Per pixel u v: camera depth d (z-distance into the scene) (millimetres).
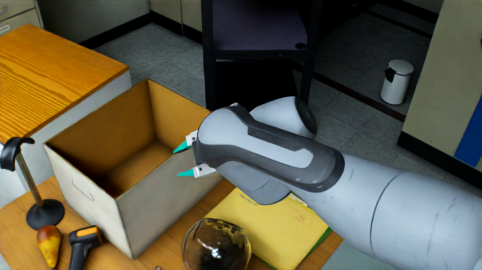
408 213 416
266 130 559
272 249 1151
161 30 3666
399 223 419
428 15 3947
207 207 1268
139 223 1074
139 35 3597
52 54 1889
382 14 4028
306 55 2160
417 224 405
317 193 484
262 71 2864
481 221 382
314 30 2066
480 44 1942
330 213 483
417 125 2430
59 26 3091
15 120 1539
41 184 1315
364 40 3622
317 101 2951
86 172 1269
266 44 2200
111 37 3515
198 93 2990
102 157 1301
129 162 1393
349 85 3106
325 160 486
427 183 432
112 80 1771
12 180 1608
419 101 2343
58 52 1901
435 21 3928
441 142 2370
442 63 2133
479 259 380
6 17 2143
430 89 2257
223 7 2521
